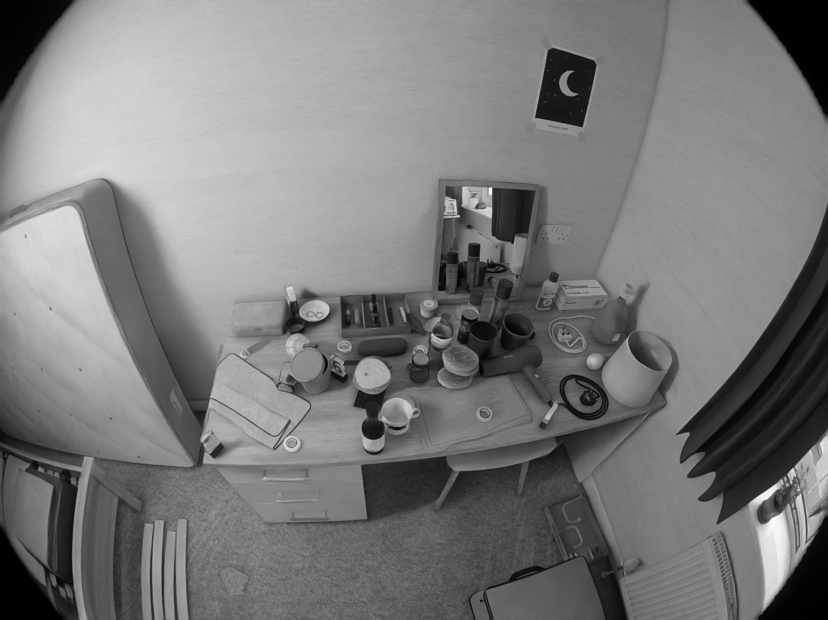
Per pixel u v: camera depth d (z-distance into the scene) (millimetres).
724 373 844
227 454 891
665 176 1033
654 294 1176
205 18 652
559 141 1094
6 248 677
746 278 746
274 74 830
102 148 810
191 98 811
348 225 1215
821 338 386
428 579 1284
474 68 904
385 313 1314
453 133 1044
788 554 406
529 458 1275
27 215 669
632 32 802
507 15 787
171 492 1412
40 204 730
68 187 844
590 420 1047
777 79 394
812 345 419
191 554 1211
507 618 945
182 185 990
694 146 861
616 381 1093
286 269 1291
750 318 739
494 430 1014
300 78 855
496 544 1406
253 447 919
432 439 985
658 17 740
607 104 1002
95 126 749
